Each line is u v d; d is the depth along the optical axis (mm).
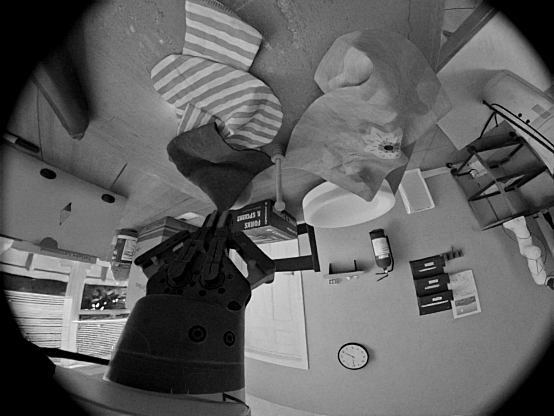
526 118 106
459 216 1118
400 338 958
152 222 465
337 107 141
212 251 114
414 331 934
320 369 1086
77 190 186
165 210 382
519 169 785
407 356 856
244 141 184
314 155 231
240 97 132
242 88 124
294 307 1589
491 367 455
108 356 700
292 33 83
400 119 116
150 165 210
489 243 889
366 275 1336
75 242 169
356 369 948
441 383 602
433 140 1001
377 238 1287
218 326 61
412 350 863
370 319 1146
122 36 53
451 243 1079
